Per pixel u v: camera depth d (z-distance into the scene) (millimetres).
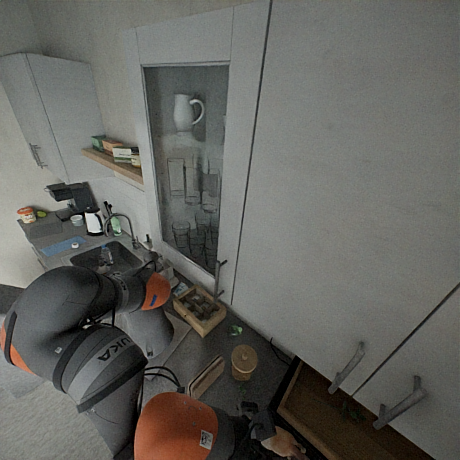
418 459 576
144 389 904
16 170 1824
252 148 421
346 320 422
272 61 333
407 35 235
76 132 1359
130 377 402
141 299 758
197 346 1081
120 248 1819
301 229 411
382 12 241
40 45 1646
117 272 1712
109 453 1354
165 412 366
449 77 227
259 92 369
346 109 295
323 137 327
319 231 388
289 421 621
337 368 484
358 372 450
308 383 715
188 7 734
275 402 669
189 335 1128
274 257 482
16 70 1217
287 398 673
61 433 1415
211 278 691
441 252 286
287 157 375
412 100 251
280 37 314
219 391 920
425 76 238
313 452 581
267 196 433
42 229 1848
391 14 237
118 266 1774
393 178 290
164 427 347
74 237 1782
